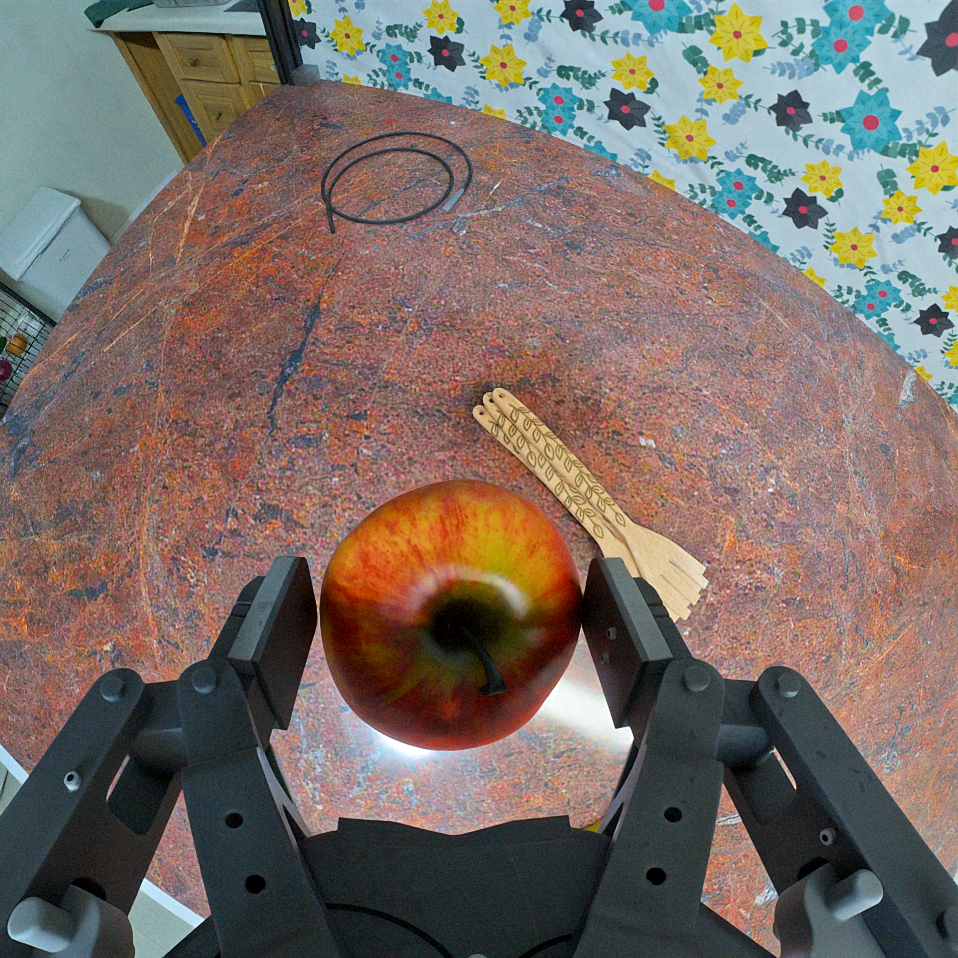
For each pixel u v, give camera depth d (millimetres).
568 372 514
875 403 549
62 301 972
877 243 446
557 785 420
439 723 89
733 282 566
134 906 919
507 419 446
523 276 537
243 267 521
